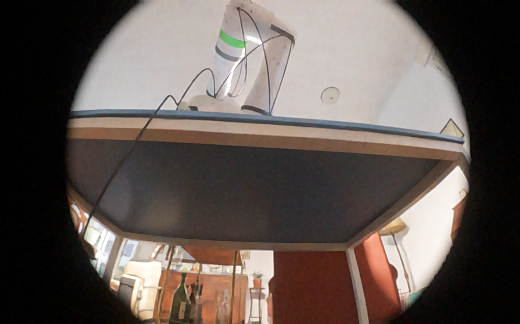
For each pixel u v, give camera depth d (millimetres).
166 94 2803
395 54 2303
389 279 925
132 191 613
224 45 671
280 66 651
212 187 586
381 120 3090
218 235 931
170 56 2360
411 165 504
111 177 218
